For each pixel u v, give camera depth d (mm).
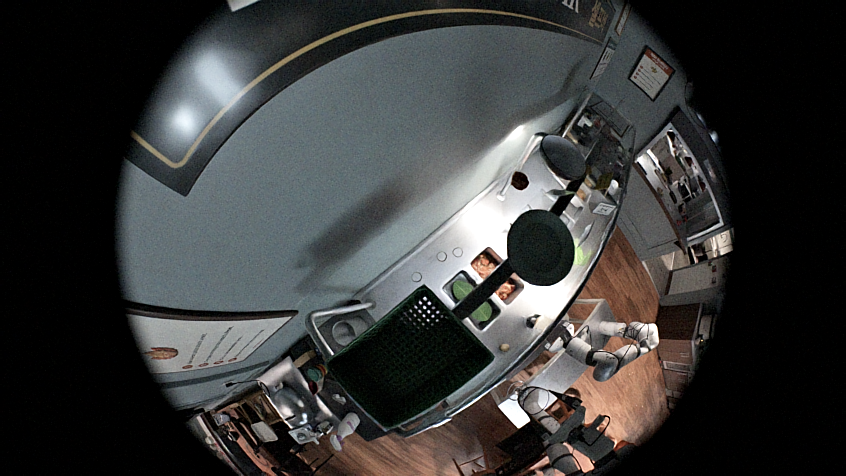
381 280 832
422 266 875
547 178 985
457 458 952
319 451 950
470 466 870
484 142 482
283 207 209
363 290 797
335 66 120
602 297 1430
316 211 266
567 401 249
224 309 213
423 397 231
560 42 235
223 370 324
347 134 202
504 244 981
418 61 168
